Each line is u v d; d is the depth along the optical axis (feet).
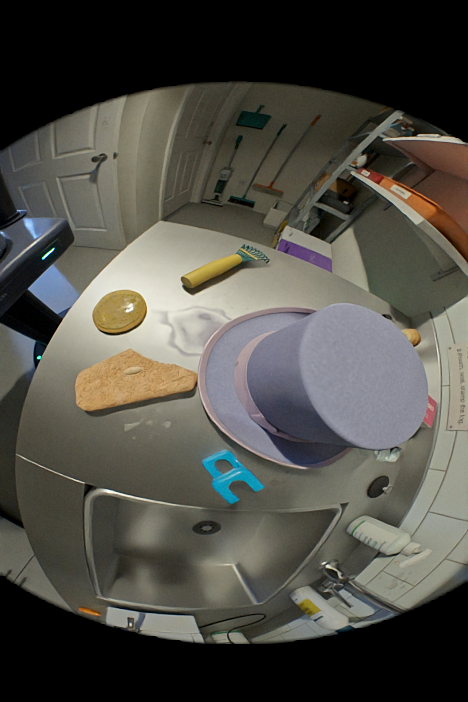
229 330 0.799
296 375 0.423
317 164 2.845
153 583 0.467
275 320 0.868
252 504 0.639
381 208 1.752
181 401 0.689
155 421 0.645
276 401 0.530
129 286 0.740
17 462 0.414
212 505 0.601
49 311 1.801
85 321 0.655
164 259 0.818
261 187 4.222
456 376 0.811
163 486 0.581
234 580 0.686
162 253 0.824
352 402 0.421
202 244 0.902
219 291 0.846
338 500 0.736
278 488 0.687
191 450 0.650
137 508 1.008
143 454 0.600
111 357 0.618
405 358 0.530
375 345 0.495
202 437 0.674
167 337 0.733
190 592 0.436
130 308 0.682
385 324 0.537
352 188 2.277
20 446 0.445
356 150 0.840
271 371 0.524
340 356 0.443
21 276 0.589
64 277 3.304
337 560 0.582
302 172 3.368
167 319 0.749
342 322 0.476
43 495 0.404
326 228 3.736
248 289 0.890
